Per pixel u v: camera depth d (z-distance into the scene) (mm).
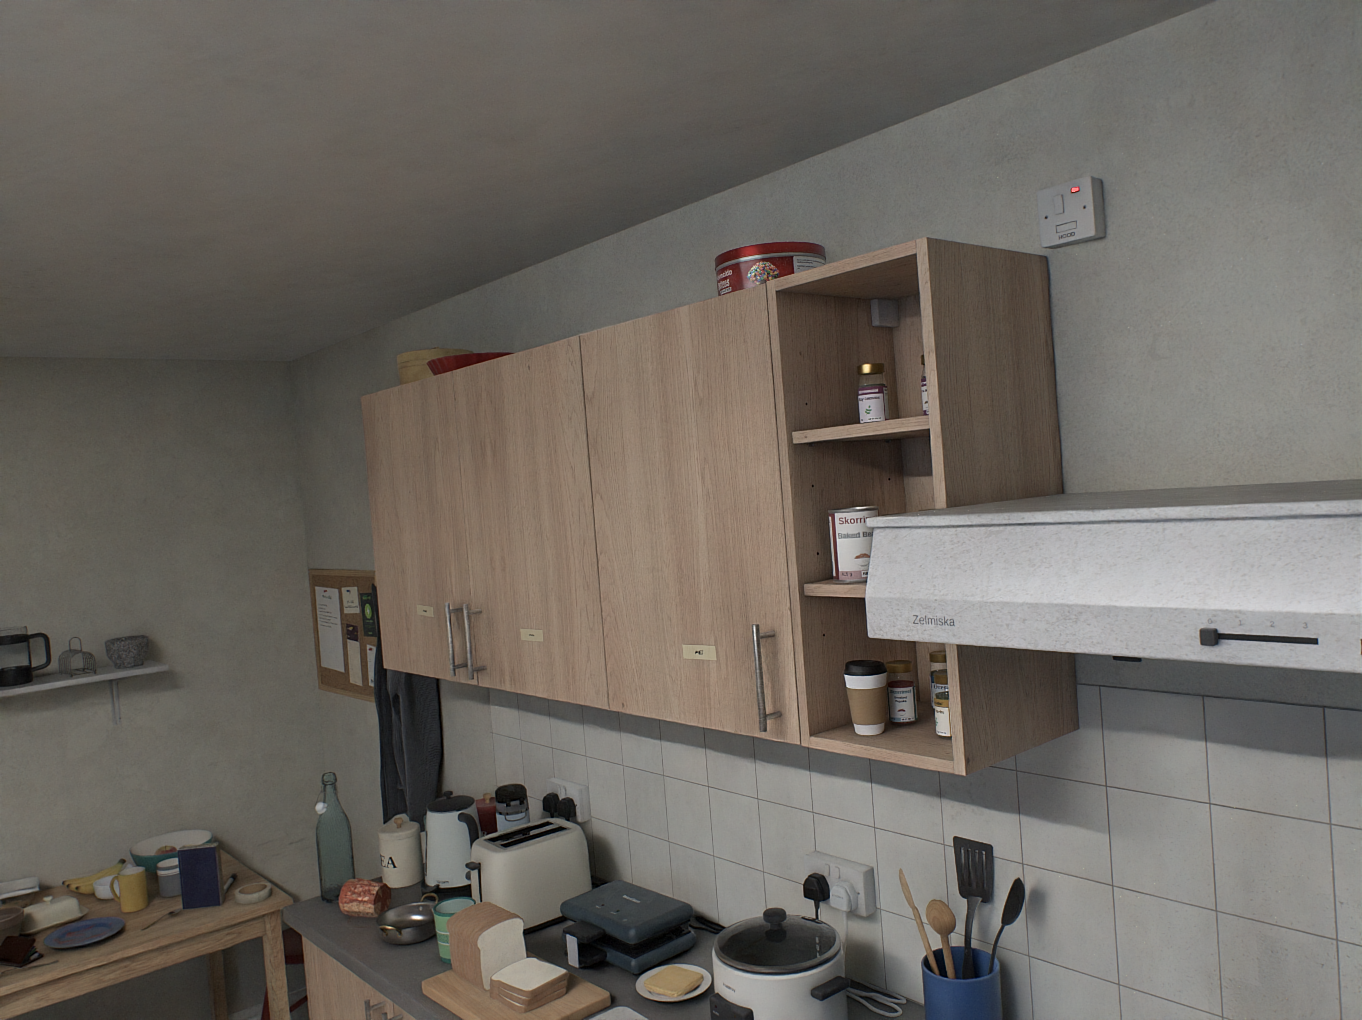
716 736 2237
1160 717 1502
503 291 2759
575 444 2031
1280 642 922
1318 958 1363
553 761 2732
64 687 3405
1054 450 1577
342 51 1327
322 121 1559
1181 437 1456
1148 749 1518
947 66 1537
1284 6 1316
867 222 1841
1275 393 1360
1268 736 1391
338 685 3775
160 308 2795
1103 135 1507
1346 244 1285
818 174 1917
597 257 2439
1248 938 1429
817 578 1641
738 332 1669
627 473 1913
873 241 1834
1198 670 1462
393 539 2669
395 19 1252
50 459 3402
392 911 2403
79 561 3447
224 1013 3609
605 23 1309
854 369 1716
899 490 1781
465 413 2344
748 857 2189
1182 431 1454
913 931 1871
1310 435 1332
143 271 2378
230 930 3028
